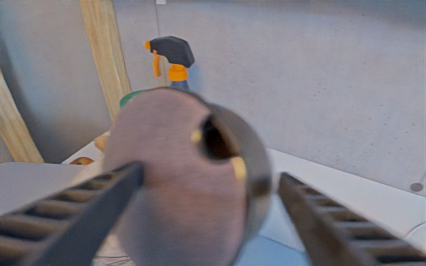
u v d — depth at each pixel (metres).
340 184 0.502
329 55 0.428
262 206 0.112
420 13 0.326
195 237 0.103
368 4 0.357
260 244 0.289
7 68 0.511
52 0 0.551
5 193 0.354
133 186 0.108
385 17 0.354
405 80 0.384
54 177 0.382
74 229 0.059
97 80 0.738
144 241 0.121
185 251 0.107
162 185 0.112
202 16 0.509
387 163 0.474
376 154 0.476
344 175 0.521
